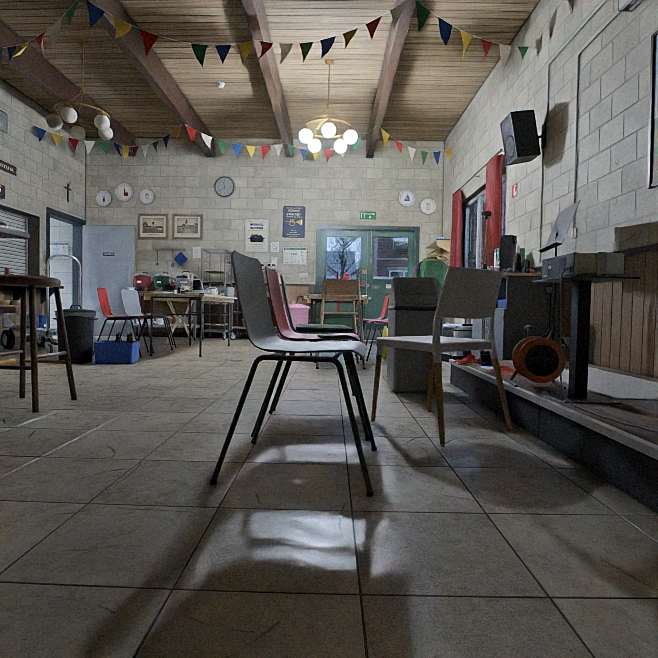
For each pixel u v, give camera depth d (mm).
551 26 4302
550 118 4314
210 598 929
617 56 3281
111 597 923
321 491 1492
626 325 3141
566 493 1501
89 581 975
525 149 4322
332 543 1161
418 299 3265
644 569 1053
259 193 8567
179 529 1217
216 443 1994
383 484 1561
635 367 3037
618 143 3268
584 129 3719
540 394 2210
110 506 1346
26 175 6918
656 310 2848
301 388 3400
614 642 815
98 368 4249
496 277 2215
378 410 2705
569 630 847
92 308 8558
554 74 4244
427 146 8494
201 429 2217
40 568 1018
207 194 8583
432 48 5468
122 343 4562
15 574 992
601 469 1633
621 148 3232
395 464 1765
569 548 1148
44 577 984
